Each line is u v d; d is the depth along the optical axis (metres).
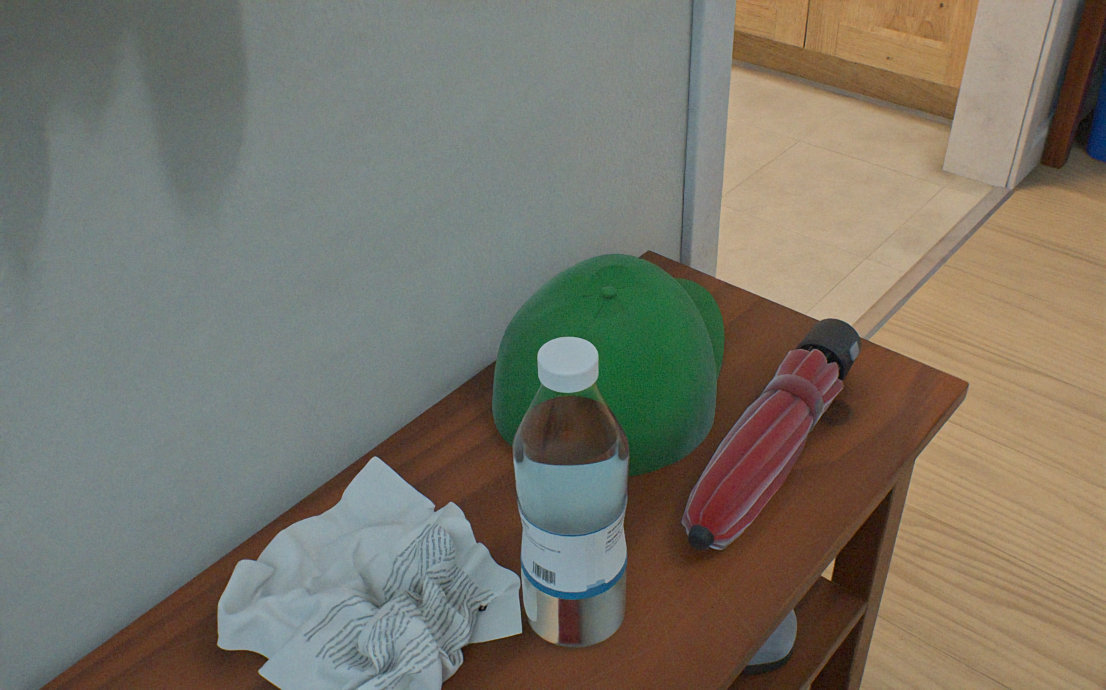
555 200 0.874
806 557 0.686
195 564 0.716
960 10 1.963
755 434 0.717
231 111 0.600
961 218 1.871
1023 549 1.275
